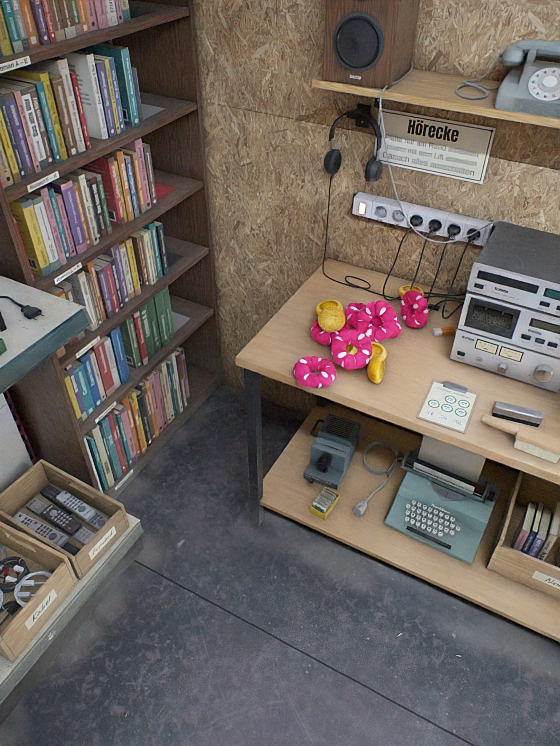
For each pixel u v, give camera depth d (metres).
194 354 2.631
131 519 1.934
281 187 1.936
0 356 1.234
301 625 1.864
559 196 1.543
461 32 1.431
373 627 1.862
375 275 1.928
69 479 1.915
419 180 1.699
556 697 1.712
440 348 1.647
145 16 1.598
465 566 1.870
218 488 2.261
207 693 1.711
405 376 1.558
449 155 1.612
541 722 1.663
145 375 2.104
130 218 1.809
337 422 2.151
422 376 1.559
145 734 1.631
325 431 2.117
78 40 1.396
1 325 1.289
